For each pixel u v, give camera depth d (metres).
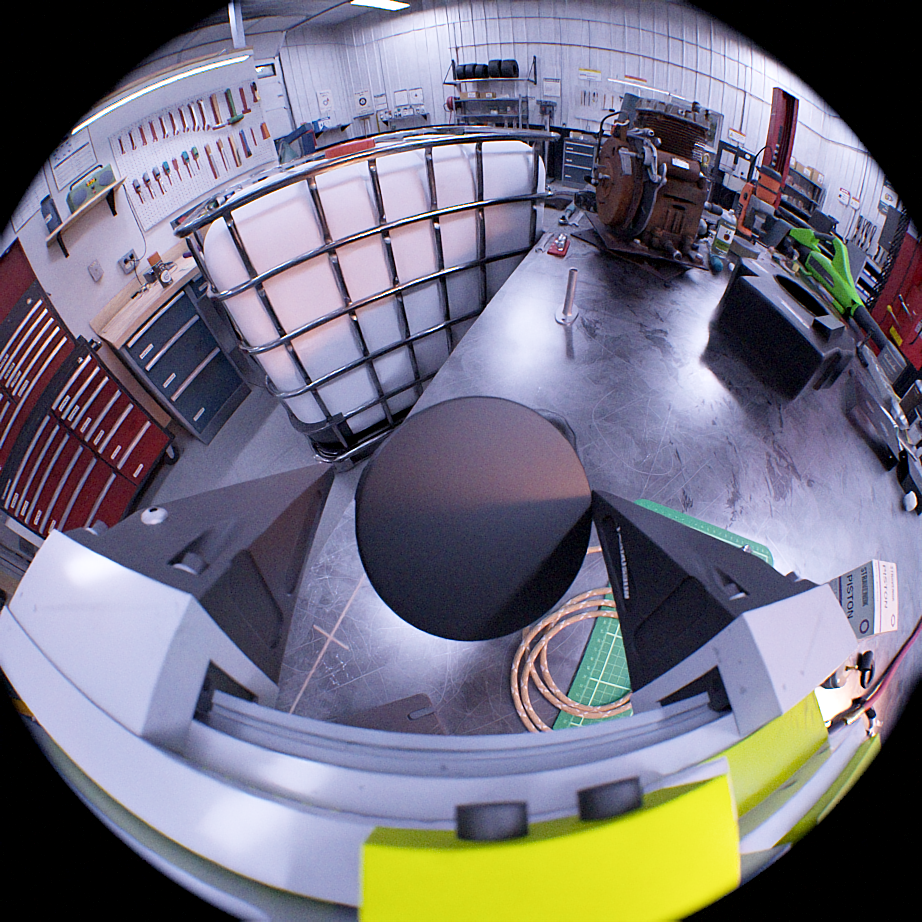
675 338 0.519
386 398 1.257
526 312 0.565
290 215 0.619
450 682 0.278
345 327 0.968
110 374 0.982
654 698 0.051
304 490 0.072
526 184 0.841
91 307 0.923
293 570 0.068
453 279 1.035
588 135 3.403
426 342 1.195
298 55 2.152
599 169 0.634
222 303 0.760
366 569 0.078
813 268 0.766
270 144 1.424
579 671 0.270
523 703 0.259
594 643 0.283
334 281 0.829
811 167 1.375
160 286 1.081
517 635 0.299
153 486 1.512
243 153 1.296
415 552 0.081
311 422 1.204
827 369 0.391
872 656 0.140
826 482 0.335
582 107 2.979
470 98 3.280
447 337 1.208
